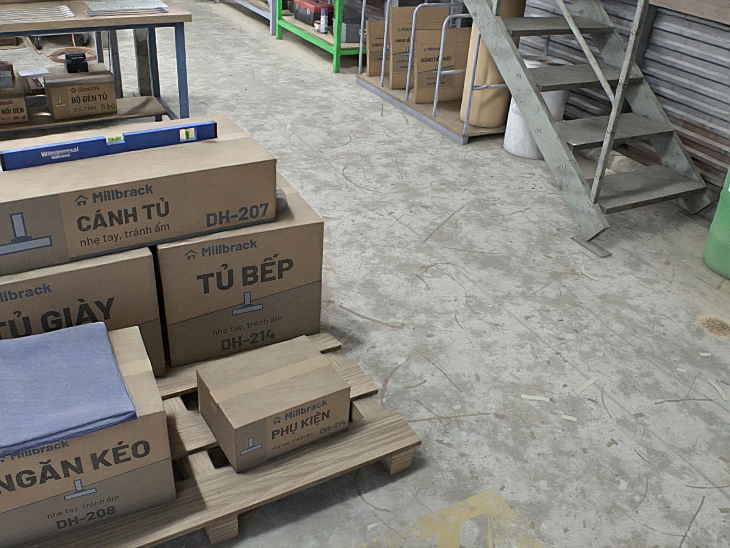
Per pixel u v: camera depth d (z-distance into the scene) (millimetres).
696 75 3482
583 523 1792
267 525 1724
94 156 1850
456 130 4209
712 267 3024
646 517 1820
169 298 1939
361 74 5166
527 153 4055
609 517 1814
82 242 1747
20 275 1687
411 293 2707
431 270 2870
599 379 2320
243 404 1723
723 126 3413
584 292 2801
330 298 2638
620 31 3823
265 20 6975
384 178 3665
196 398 2108
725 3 3158
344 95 4903
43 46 5603
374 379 2244
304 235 2045
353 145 4055
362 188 3534
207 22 6732
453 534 1737
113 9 3283
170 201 1820
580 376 2327
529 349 2441
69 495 1491
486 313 2621
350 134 4214
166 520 1593
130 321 1885
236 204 1932
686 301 2795
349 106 4691
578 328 2575
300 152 3905
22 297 1692
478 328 2532
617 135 3322
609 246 3169
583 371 2352
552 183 3769
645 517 1820
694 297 2827
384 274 2817
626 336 2550
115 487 1539
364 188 3536
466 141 4190
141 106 3872
